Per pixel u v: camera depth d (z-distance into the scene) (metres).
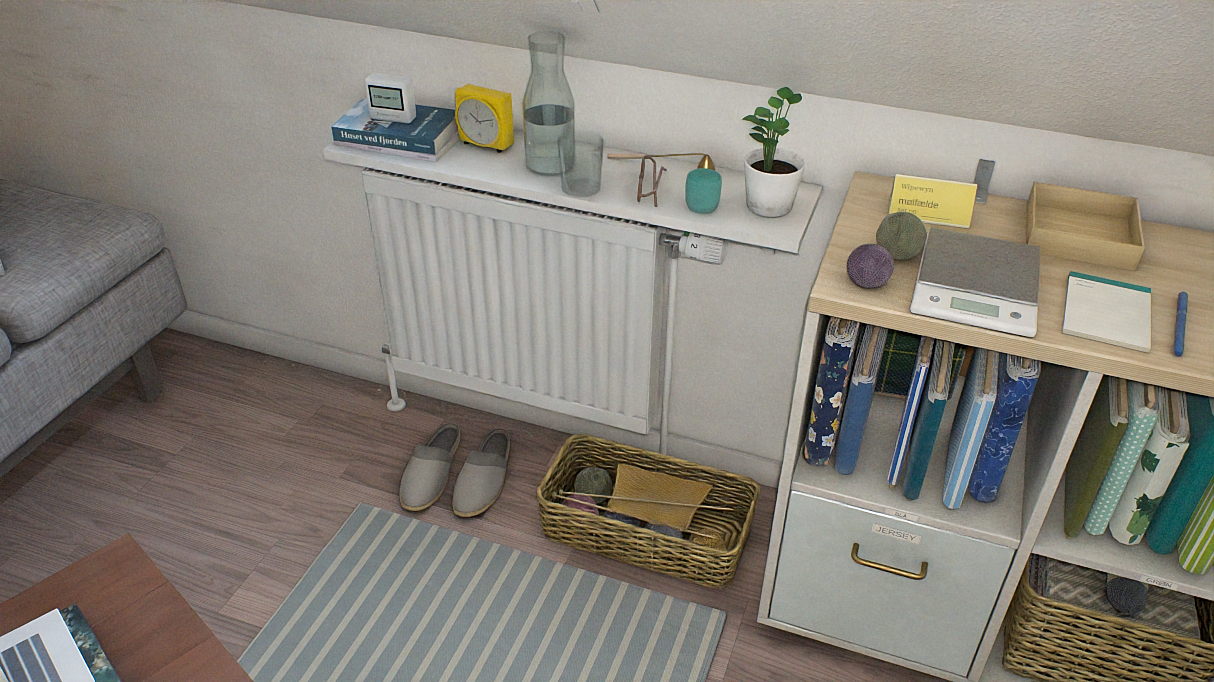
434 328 2.105
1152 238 1.497
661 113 1.735
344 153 1.776
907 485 1.540
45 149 2.349
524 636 1.834
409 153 1.761
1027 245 1.436
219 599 1.899
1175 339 1.287
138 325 2.215
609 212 1.650
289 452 2.216
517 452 2.225
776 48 1.504
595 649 1.813
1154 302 1.365
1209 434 1.337
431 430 2.279
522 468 2.186
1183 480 1.393
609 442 2.079
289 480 2.148
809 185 1.706
